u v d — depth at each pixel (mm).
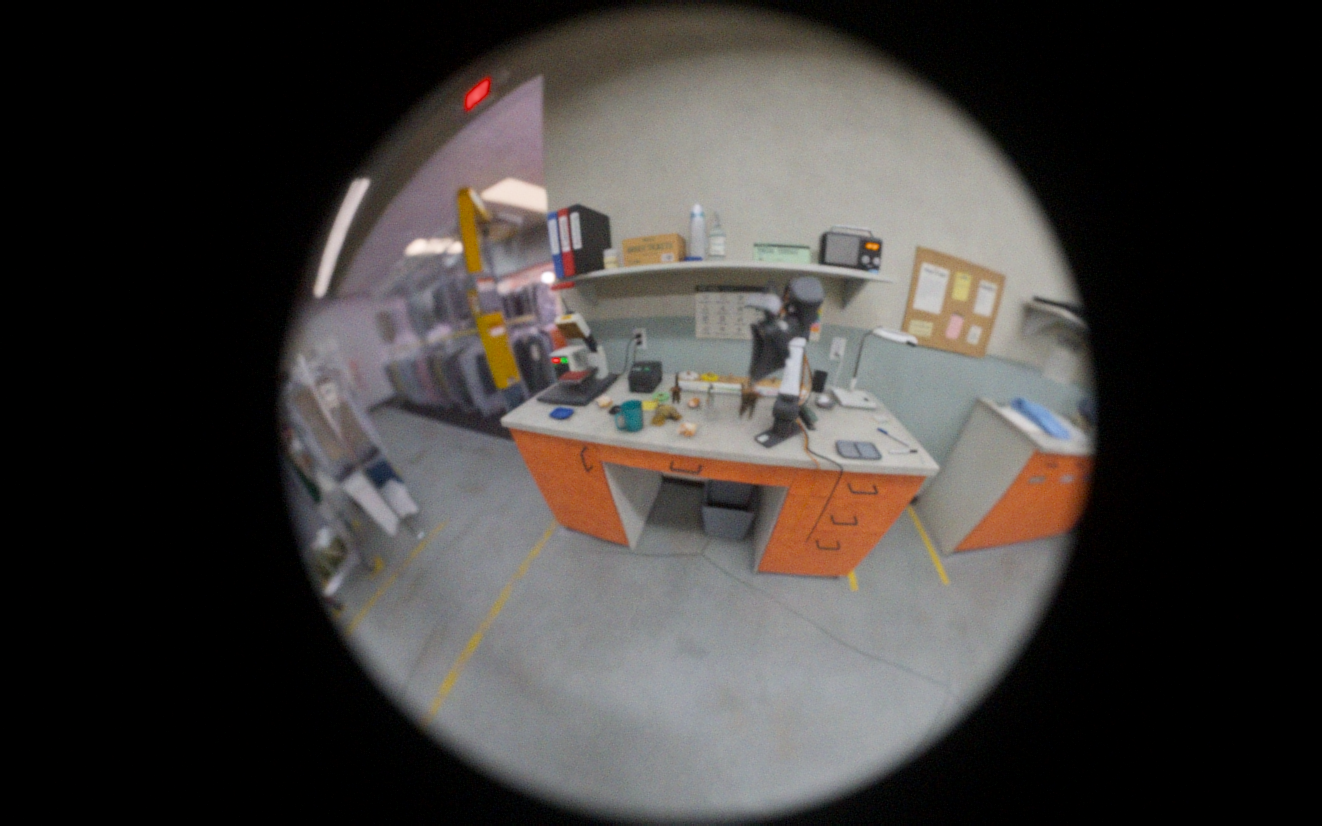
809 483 726
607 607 995
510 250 3528
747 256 943
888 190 626
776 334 443
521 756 344
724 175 778
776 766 376
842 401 925
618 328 1260
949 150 412
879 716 435
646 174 829
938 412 1027
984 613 591
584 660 759
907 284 798
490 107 626
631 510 1239
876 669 610
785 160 688
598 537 1368
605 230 946
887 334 625
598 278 1057
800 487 743
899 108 400
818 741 426
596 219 862
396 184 888
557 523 1441
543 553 1236
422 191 1113
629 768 391
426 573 946
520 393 2130
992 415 791
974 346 792
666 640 867
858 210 715
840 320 976
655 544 1336
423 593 833
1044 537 711
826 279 905
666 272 1057
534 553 1227
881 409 904
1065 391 600
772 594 1033
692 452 743
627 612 980
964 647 512
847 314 953
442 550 1117
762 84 514
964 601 702
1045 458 490
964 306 730
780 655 769
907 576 950
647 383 1068
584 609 975
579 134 744
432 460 1948
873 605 873
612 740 482
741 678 705
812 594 999
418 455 2008
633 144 756
